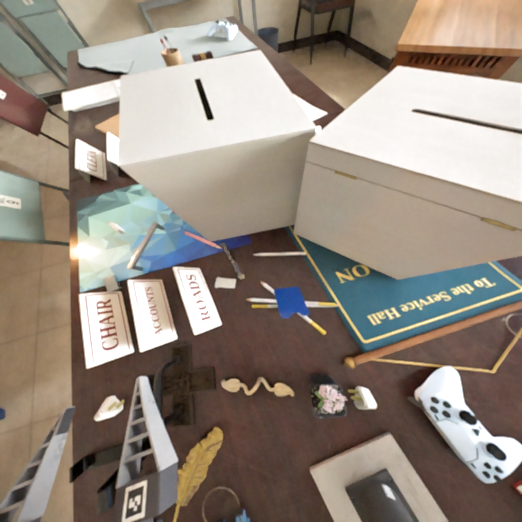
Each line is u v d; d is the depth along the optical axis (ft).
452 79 0.798
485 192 0.542
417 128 0.678
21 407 3.265
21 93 3.383
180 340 1.332
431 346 1.214
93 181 2.077
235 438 1.090
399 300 1.338
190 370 1.234
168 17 6.298
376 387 1.145
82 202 1.940
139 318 1.203
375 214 0.867
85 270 1.606
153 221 1.775
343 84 6.745
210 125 0.772
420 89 0.783
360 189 0.777
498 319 1.252
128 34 6.391
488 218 0.607
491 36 2.734
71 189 2.048
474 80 0.783
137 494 0.418
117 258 1.633
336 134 0.697
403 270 1.209
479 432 0.918
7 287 4.259
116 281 1.509
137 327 1.163
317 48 8.017
